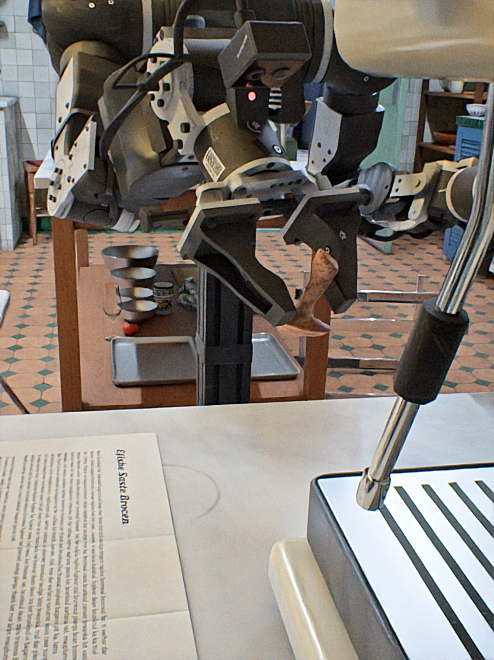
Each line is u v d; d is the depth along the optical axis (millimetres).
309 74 849
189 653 316
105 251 3495
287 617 305
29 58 4889
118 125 552
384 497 260
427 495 317
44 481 441
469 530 294
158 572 366
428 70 175
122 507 418
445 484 326
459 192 749
